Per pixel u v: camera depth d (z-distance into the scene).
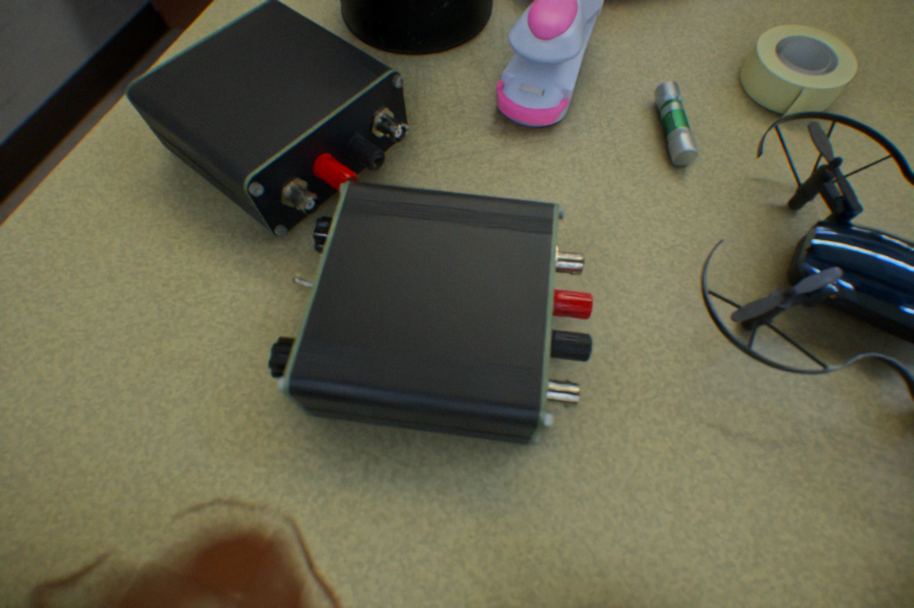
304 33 0.245
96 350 0.215
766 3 0.325
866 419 0.202
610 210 0.249
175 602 0.173
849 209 0.214
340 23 0.315
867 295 0.198
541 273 0.183
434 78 0.292
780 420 0.202
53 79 1.354
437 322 0.174
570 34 0.240
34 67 1.301
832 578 0.177
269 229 0.233
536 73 0.266
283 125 0.217
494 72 0.294
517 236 0.191
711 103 0.283
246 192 0.208
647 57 0.301
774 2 0.325
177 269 0.233
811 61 0.284
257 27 0.247
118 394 0.206
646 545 0.181
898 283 0.195
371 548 0.181
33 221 0.246
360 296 0.179
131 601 0.173
